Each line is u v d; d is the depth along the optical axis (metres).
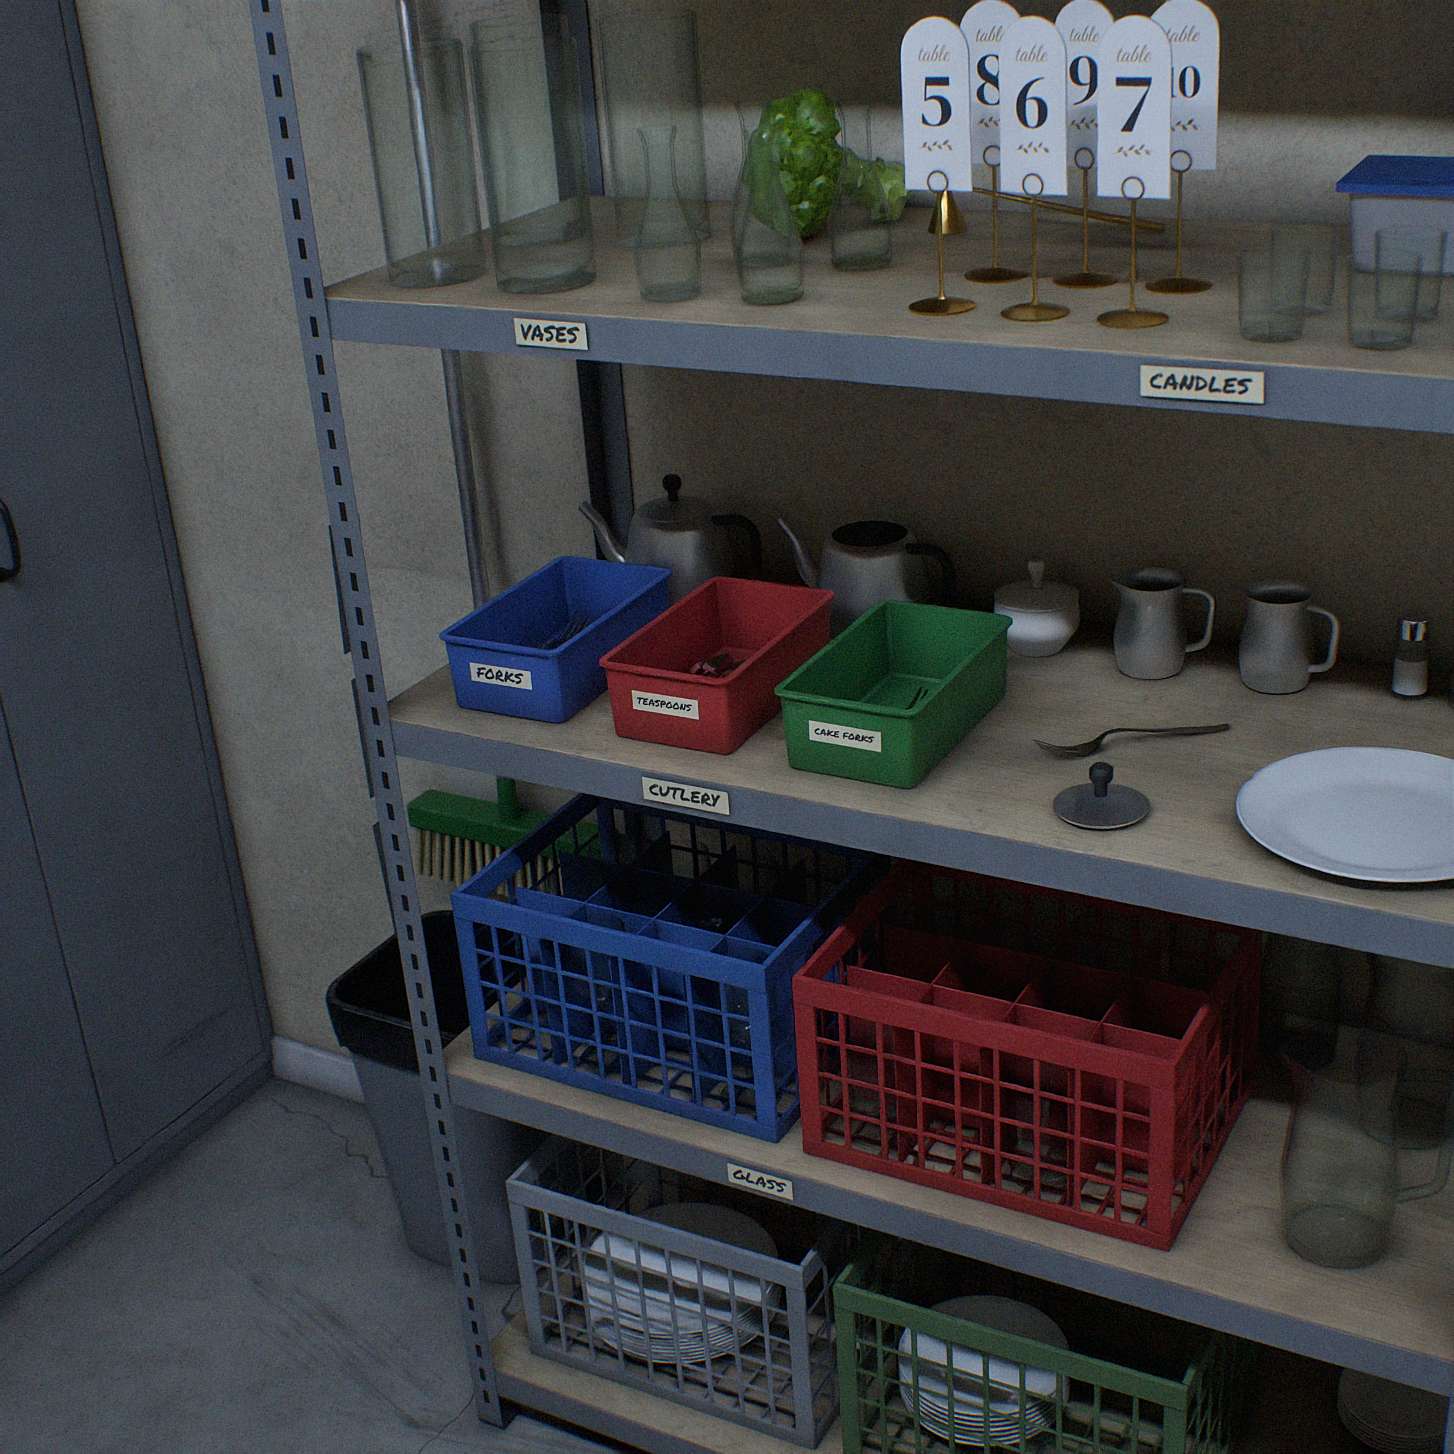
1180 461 2.106
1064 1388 2.317
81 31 2.614
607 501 2.493
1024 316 1.667
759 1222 2.730
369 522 2.713
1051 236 1.955
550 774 2.043
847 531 2.256
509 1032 2.293
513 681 2.082
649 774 1.977
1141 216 2.020
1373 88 1.860
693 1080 2.191
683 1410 2.420
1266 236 1.895
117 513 2.803
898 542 2.182
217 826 3.080
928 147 1.672
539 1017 2.407
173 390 2.796
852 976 2.136
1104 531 2.183
